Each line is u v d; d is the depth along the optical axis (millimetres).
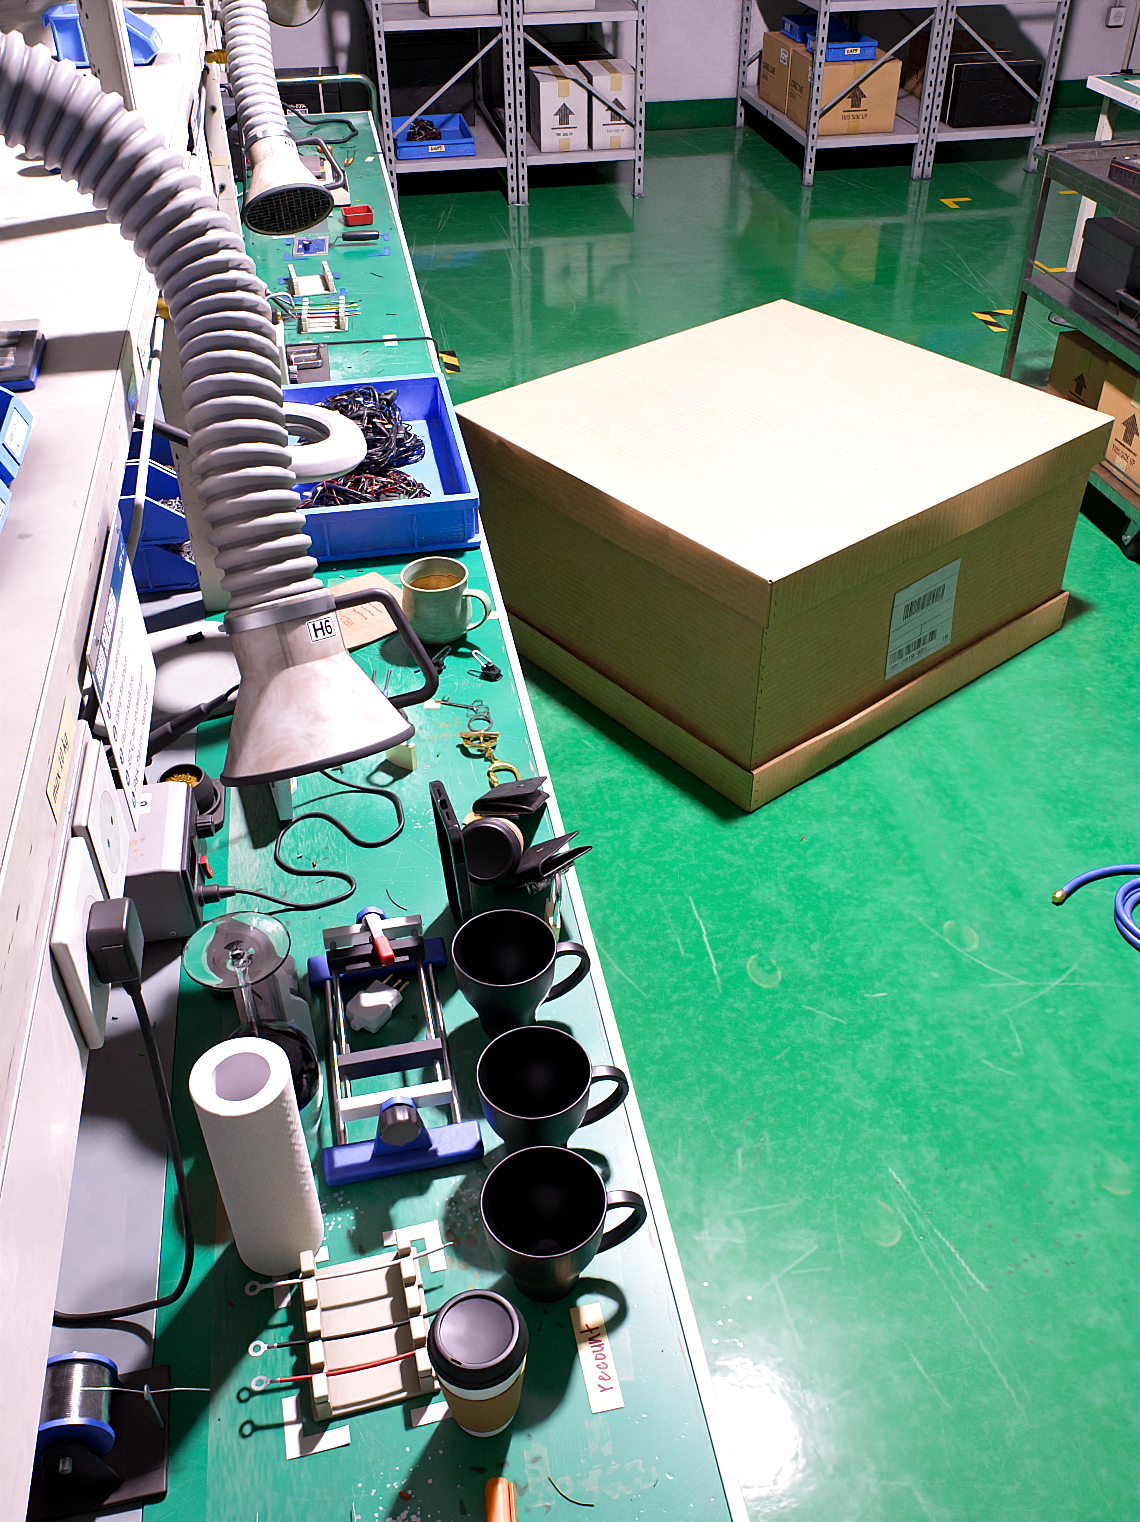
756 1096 2100
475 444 2880
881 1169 1992
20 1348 549
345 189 3215
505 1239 981
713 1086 2116
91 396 1051
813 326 3273
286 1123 913
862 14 6919
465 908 1202
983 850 2551
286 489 1096
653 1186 1060
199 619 1744
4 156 1646
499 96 6847
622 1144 1092
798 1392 1728
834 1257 1879
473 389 4344
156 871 1218
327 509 1802
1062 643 3118
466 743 1505
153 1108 1127
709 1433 908
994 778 2724
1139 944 2332
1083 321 3415
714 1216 1932
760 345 3177
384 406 1969
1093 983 2280
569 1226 998
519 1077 1086
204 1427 914
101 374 1087
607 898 2457
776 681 2508
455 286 5142
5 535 871
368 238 2970
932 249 5442
